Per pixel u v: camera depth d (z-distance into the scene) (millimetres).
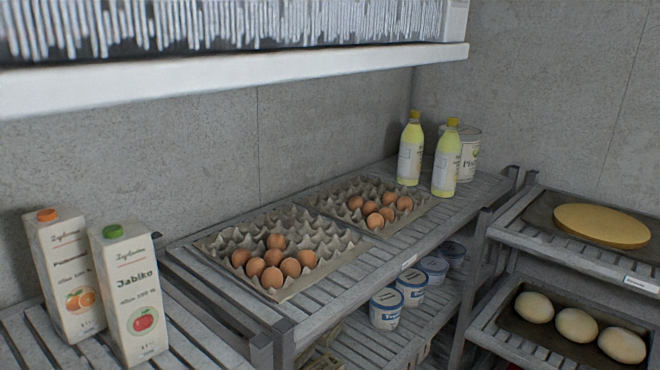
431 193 1237
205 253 924
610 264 987
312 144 1359
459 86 1597
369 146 1615
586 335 1216
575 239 1075
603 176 1357
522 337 1236
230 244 937
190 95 980
